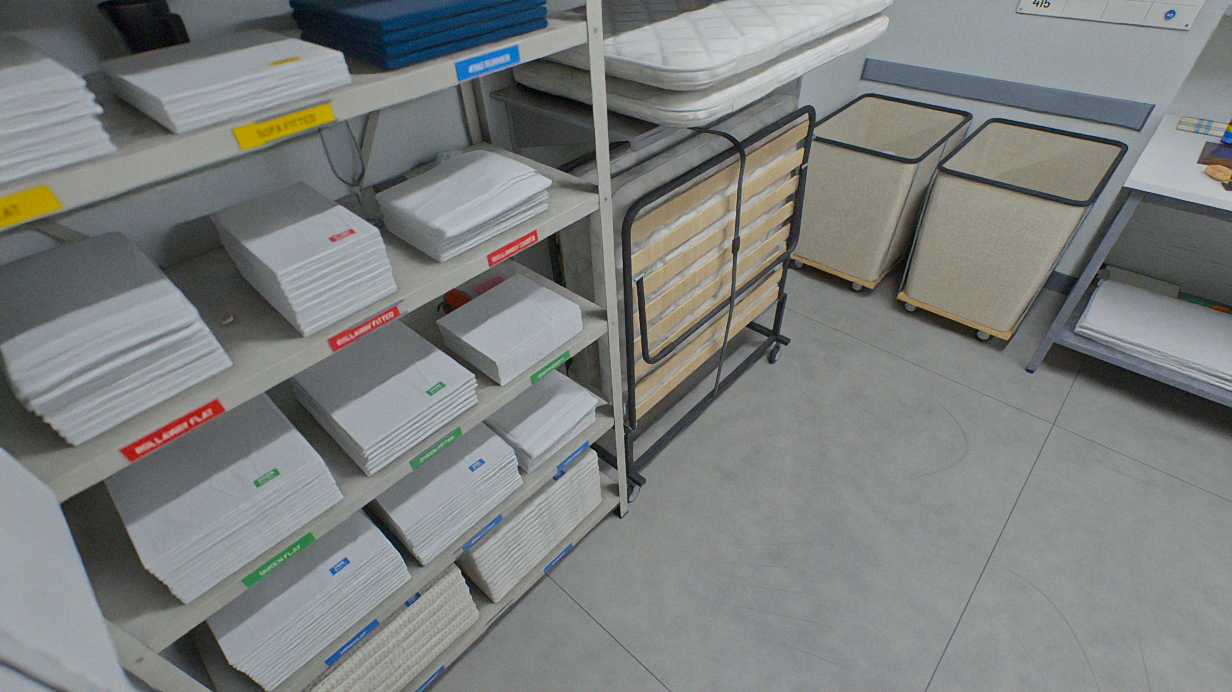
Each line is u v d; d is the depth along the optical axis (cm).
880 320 284.7
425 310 153.6
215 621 114.1
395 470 114.4
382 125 130.0
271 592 118.1
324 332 91.7
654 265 166.0
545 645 176.3
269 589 118.6
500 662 173.2
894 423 235.4
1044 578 184.8
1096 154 252.9
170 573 91.2
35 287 82.7
